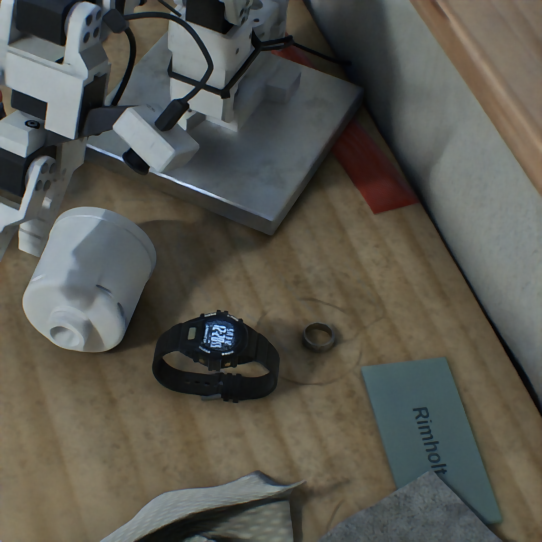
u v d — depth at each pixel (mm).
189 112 952
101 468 772
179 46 887
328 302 878
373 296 884
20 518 743
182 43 884
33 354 829
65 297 789
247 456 786
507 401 828
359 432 804
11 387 809
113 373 823
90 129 665
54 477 765
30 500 752
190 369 830
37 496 755
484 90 497
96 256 797
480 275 885
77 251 798
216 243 908
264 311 868
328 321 866
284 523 744
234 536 736
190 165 934
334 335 858
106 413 801
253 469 780
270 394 820
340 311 873
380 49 986
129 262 810
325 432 802
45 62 655
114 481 766
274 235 918
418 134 945
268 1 957
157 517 700
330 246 914
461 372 843
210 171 931
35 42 671
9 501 751
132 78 998
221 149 949
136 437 790
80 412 800
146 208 927
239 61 887
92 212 818
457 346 858
